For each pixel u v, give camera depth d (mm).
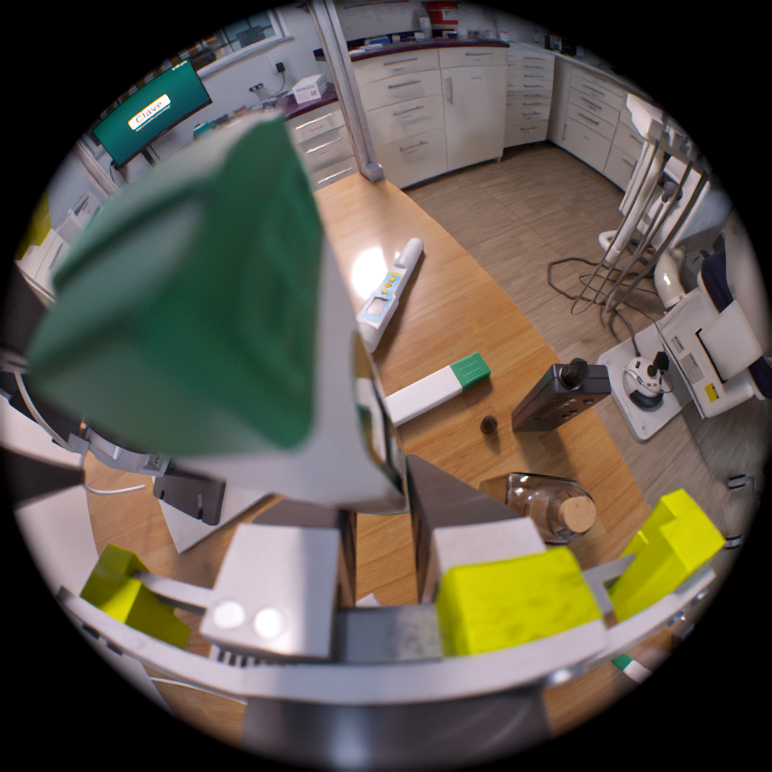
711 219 540
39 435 302
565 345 1108
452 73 931
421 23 802
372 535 291
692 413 885
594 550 241
